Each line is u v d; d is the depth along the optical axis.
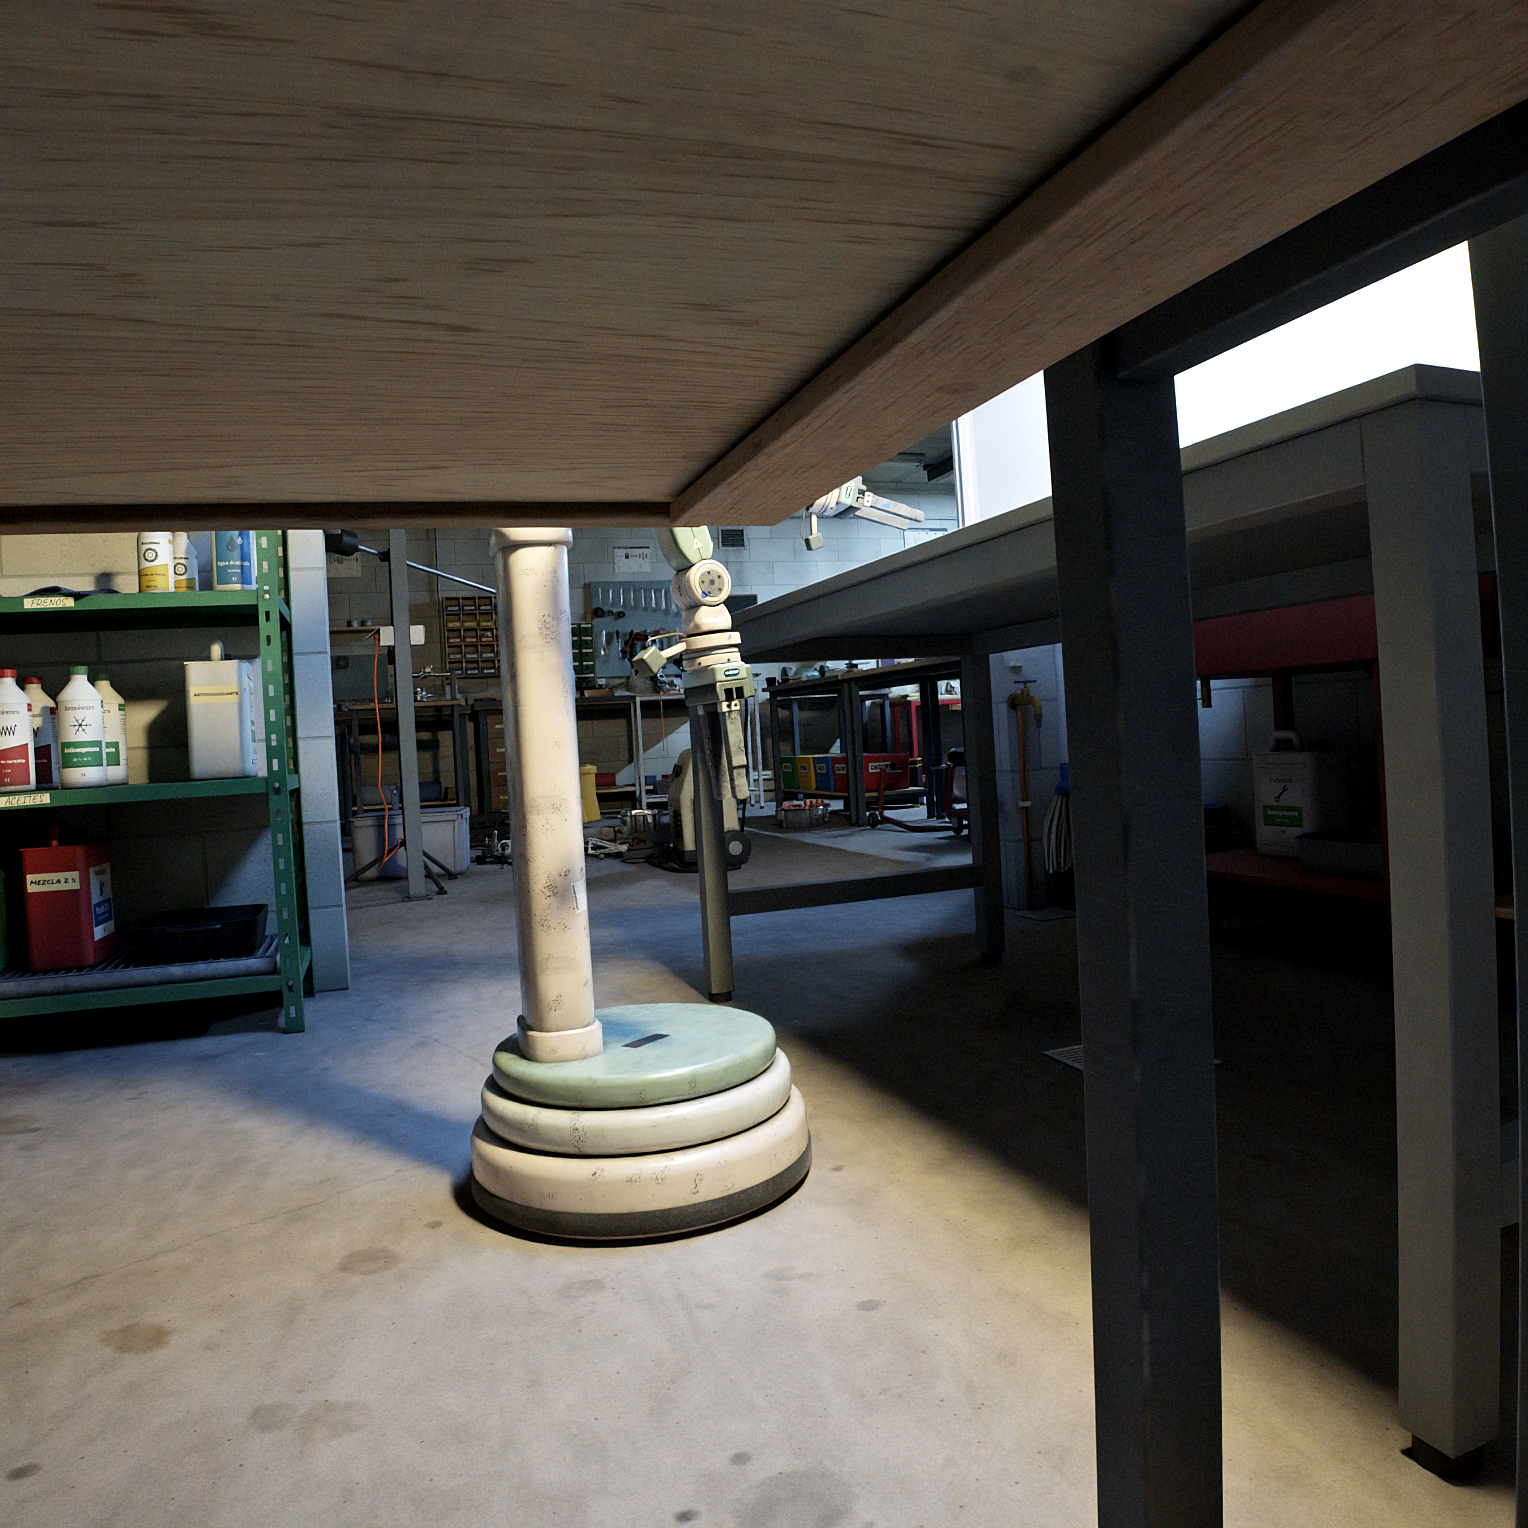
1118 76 0.146
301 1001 2.257
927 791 6.651
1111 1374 0.469
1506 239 0.403
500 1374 0.966
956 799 7.902
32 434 0.269
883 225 0.190
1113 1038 0.460
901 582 1.446
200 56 0.128
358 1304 1.103
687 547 1.233
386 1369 0.979
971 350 0.228
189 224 0.170
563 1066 1.296
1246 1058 1.738
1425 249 0.322
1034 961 2.562
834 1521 0.755
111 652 2.497
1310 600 1.647
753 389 0.279
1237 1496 0.747
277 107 0.140
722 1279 1.130
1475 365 1.417
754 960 2.772
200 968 2.219
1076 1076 1.715
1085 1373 0.917
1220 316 0.387
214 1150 1.570
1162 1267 0.449
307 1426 0.891
